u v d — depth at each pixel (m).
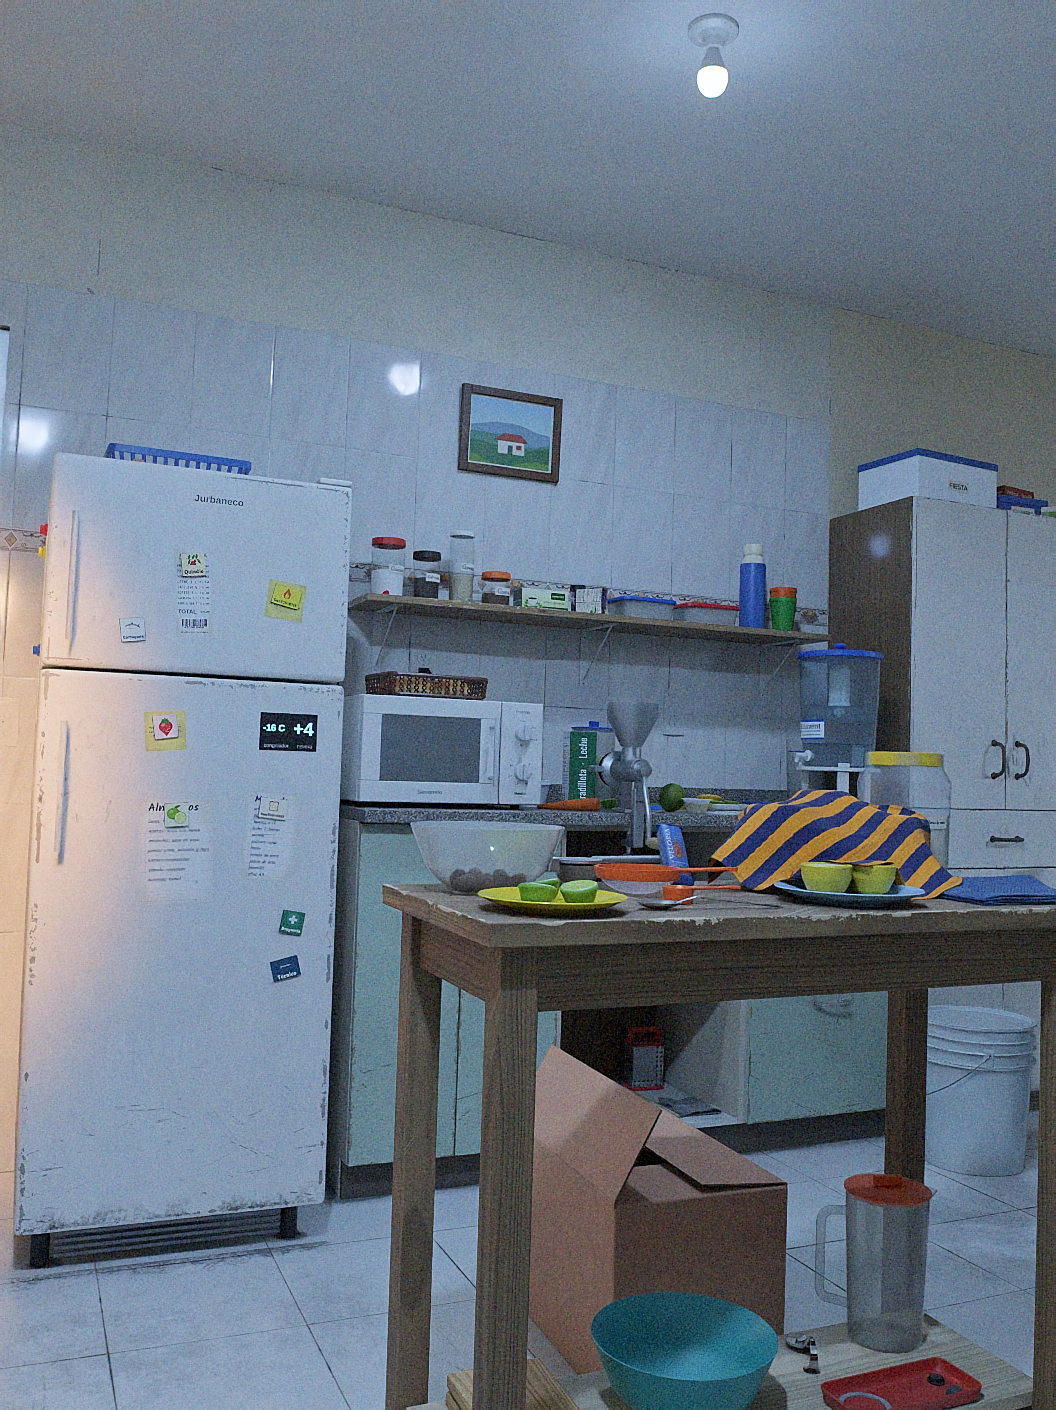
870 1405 1.512
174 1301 2.099
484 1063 1.263
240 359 3.023
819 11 2.315
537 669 3.319
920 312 3.812
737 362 3.630
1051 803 3.535
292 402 3.072
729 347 3.621
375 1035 2.620
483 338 3.295
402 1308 1.492
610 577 3.423
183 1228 2.303
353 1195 2.643
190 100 2.704
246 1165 2.287
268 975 2.320
